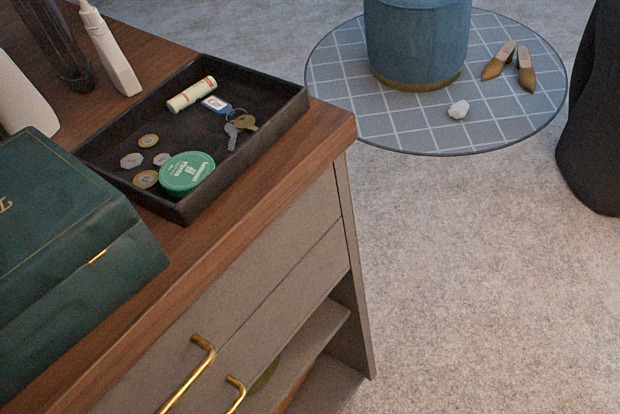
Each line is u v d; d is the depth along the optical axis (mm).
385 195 1714
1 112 493
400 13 1729
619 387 1340
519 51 2071
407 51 1848
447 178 1761
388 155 1824
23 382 377
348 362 1230
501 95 2020
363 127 1901
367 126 1904
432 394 1328
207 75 602
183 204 453
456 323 1445
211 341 555
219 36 2274
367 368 1180
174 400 480
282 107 527
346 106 1971
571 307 1477
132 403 481
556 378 1354
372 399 1319
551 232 1632
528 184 1750
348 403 1312
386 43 1854
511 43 2095
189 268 448
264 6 2425
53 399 378
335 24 2326
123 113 525
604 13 1311
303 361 888
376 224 1643
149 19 2369
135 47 648
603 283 1525
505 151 1842
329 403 1200
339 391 1216
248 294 578
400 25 1767
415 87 1999
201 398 590
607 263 1567
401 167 1790
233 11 2401
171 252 458
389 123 1914
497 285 1517
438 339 1416
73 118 566
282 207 530
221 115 559
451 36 1834
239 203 491
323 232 668
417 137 1871
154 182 497
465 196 1715
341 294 917
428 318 1453
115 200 367
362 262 1559
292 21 2343
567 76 2102
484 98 2007
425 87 2004
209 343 514
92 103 581
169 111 563
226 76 595
